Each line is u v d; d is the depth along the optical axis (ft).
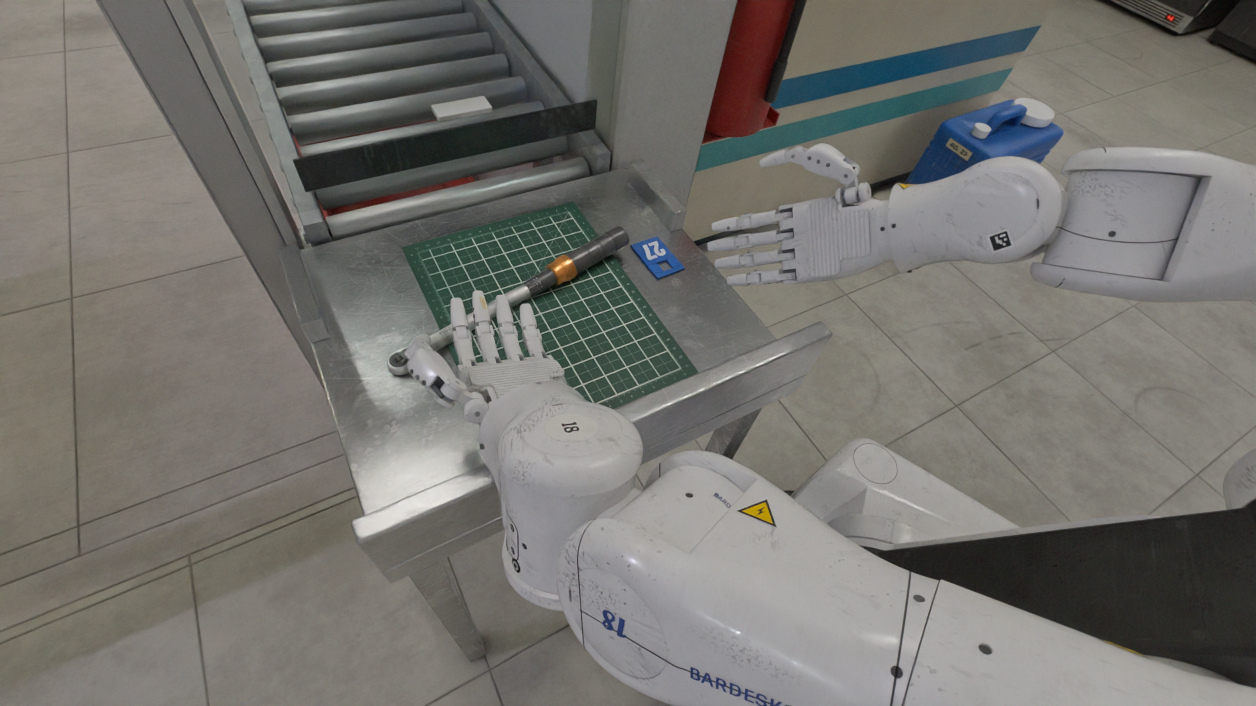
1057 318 5.265
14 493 3.410
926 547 2.007
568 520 0.924
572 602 0.862
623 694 3.117
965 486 4.109
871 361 4.721
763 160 1.792
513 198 2.384
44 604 3.087
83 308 4.237
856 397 4.484
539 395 1.111
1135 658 0.608
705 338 2.038
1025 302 5.350
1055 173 6.759
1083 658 0.601
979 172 1.370
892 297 5.204
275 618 3.161
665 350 1.973
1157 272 1.253
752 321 2.110
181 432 3.744
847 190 1.687
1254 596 1.224
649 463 3.960
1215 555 1.323
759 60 2.690
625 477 0.930
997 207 1.354
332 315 1.929
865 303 5.121
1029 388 4.725
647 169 2.437
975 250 1.396
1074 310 5.355
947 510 2.606
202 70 1.596
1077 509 4.091
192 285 4.468
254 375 4.051
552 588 0.986
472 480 1.394
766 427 4.234
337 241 2.135
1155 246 1.234
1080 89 8.174
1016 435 4.426
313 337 1.837
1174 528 1.425
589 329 1.994
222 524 3.427
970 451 4.293
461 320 1.619
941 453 4.256
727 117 2.923
